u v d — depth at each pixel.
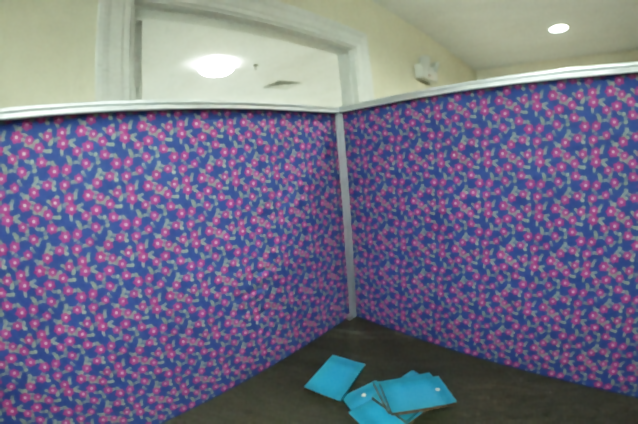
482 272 0.640
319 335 0.882
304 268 0.828
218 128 0.627
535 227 0.534
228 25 0.959
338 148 0.910
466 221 0.659
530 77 0.483
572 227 0.472
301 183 0.811
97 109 0.424
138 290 0.501
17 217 0.340
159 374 0.517
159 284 0.534
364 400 0.579
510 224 0.577
